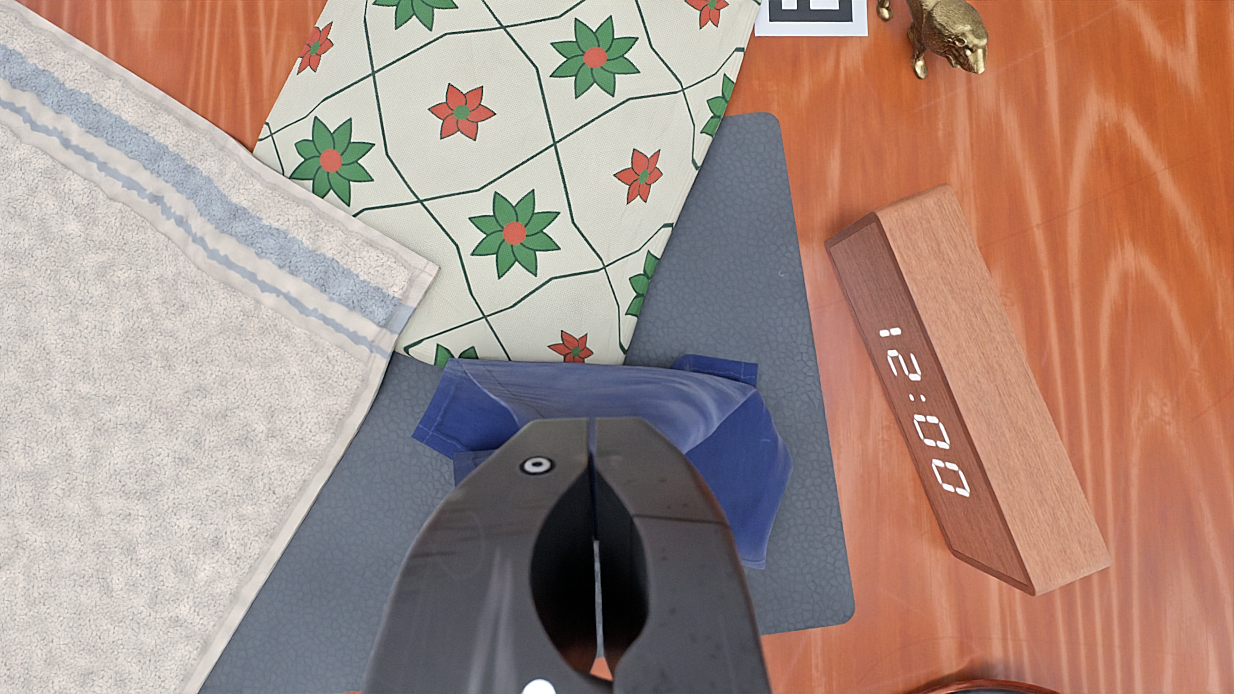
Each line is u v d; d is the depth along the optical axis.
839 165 0.355
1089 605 0.336
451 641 0.106
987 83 0.360
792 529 0.336
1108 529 0.339
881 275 0.299
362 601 0.331
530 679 0.100
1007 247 0.352
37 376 0.335
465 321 0.323
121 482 0.331
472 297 0.324
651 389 0.261
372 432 0.339
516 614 0.110
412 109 0.334
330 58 0.336
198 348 0.337
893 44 0.361
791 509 0.337
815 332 0.347
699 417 0.258
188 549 0.329
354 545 0.334
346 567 0.333
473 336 0.322
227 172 0.332
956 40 0.319
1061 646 0.334
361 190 0.329
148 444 0.333
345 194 0.329
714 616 0.109
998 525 0.279
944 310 0.278
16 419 0.333
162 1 0.361
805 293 0.347
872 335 0.333
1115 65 0.361
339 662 0.328
